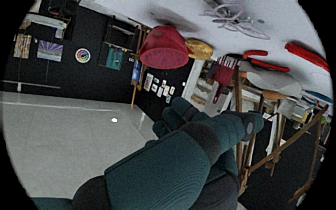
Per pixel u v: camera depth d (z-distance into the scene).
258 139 2.385
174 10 0.187
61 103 3.819
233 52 0.304
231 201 0.057
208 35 0.249
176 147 0.054
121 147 2.987
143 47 0.255
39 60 3.461
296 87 0.279
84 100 4.544
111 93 5.059
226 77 0.356
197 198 0.051
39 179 1.654
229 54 0.319
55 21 1.814
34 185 1.535
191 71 3.678
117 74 4.911
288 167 1.980
